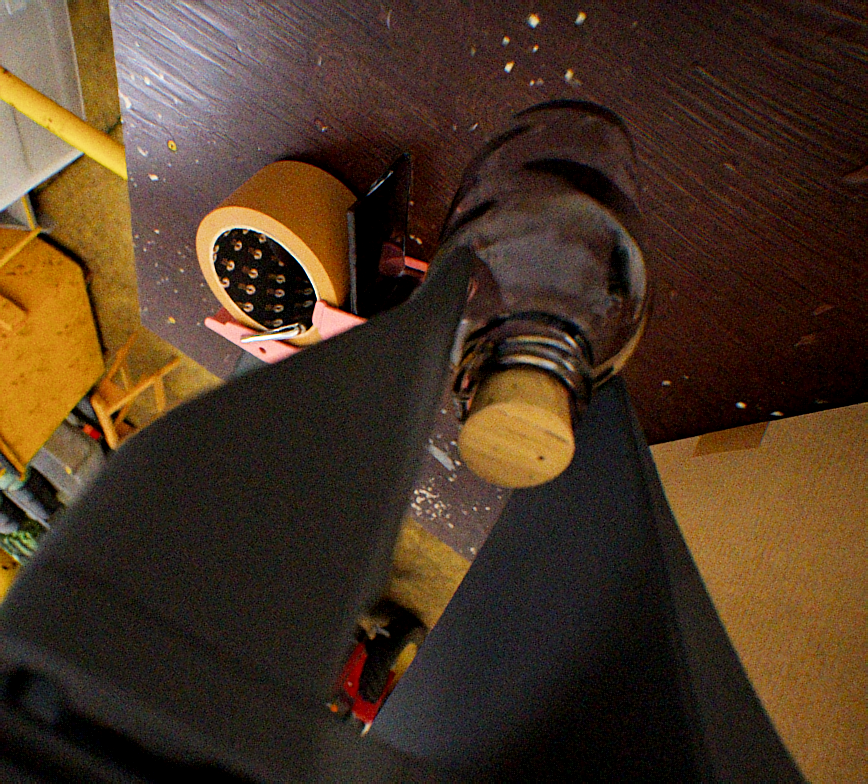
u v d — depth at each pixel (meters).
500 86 0.200
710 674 0.055
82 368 4.563
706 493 0.239
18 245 3.347
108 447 5.934
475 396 0.074
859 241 0.178
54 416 4.634
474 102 0.211
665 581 0.061
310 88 0.248
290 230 0.264
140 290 0.524
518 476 0.074
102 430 6.304
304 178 0.277
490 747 0.071
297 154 0.286
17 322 3.368
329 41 0.225
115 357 4.867
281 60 0.245
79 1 1.933
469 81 0.205
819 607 0.172
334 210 0.275
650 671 0.056
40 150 1.641
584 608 0.069
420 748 0.084
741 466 0.232
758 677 0.171
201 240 0.312
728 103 0.169
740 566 0.202
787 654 0.170
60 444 5.320
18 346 3.503
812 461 0.207
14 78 0.705
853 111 0.159
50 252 3.571
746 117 0.169
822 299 0.194
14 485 14.775
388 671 5.302
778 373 0.222
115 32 0.286
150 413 5.559
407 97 0.225
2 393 3.672
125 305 3.888
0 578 0.534
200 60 0.270
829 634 0.165
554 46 0.181
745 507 0.217
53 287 3.506
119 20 0.278
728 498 0.227
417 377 0.055
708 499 0.235
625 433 0.078
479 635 0.086
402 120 0.235
